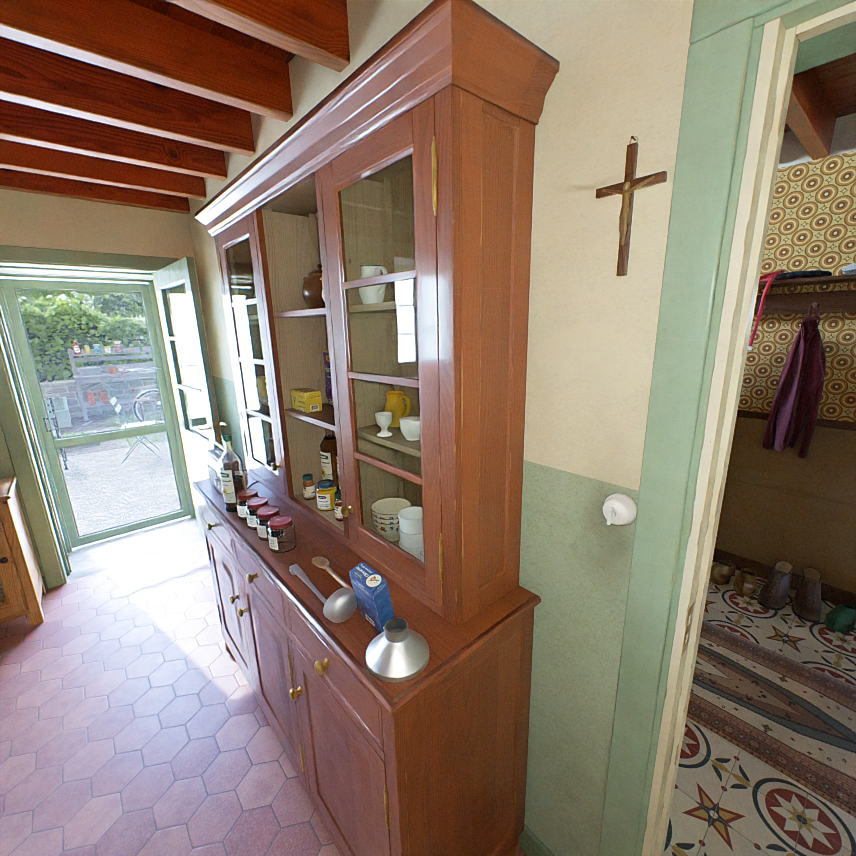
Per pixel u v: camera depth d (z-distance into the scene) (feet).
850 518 7.570
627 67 2.363
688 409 2.404
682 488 2.506
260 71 4.897
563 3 2.560
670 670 2.817
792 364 7.377
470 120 2.404
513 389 3.114
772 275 6.980
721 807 4.666
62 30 3.798
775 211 7.582
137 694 6.306
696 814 4.606
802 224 7.347
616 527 2.925
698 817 4.578
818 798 4.727
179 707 6.071
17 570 7.577
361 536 4.065
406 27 2.237
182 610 8.178
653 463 2.608
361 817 3.418
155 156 6.570
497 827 3.866
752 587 8.120
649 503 2.673
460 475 2.886
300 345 5.195
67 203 8.157
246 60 4.785
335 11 4.014
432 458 3.002
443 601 3.223
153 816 4.713
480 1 2.981
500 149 2.627
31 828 4.627
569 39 2.571
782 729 5.512
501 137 2.615
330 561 4.100
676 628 2.734
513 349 3.032
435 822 3.165
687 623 2.697
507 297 2.918
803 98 5.299
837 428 7.455
